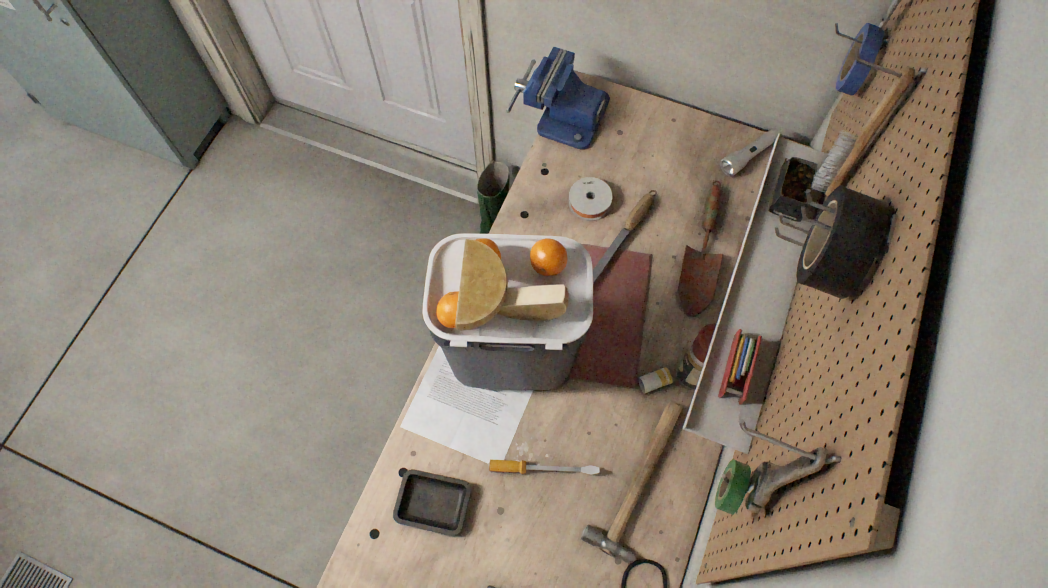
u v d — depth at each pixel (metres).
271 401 2.350
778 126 1.738
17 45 2.279
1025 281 0.488
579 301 1.156
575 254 1.188
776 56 1.557
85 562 2.143
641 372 1.455
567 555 1.314
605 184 1.601
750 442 1.050
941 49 0.806
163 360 2.404
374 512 1.343
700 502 1.353
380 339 2.439
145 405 2.342
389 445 1.394
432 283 1.162
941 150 0.684
